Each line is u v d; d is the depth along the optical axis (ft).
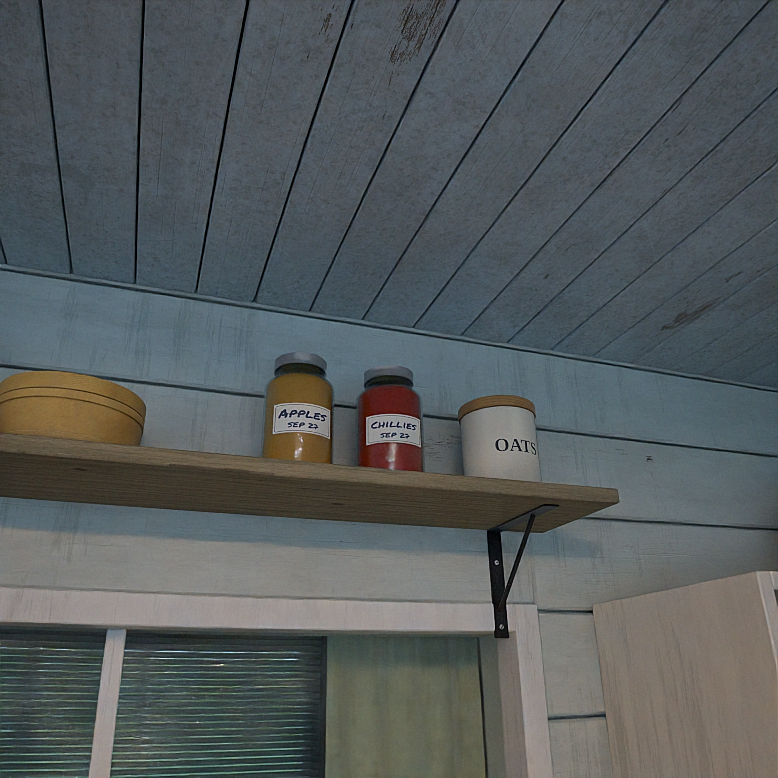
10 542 2.666
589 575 3.505
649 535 3.738
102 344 3.128
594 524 3.644
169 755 9.336
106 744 2.627
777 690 2.346
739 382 4.508
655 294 3.466
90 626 2.727
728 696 2.545
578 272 3.273
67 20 1.972
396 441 2.896
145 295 3.302
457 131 2.426
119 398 2.498
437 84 2.231
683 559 3.751
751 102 2.303
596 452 3.847
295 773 9.783
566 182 2.682
